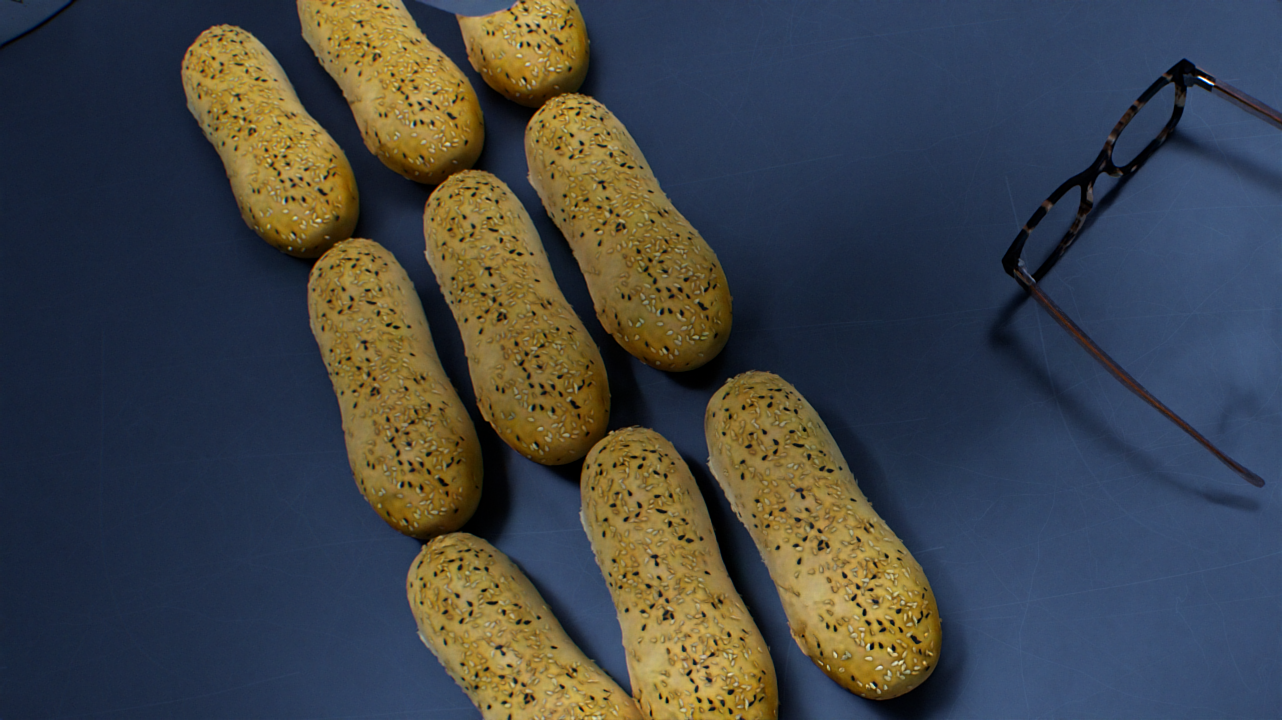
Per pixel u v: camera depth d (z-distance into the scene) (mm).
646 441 669
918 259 732
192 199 779
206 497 725
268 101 735
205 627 705
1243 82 747
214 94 737
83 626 710
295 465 726
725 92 769
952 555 687
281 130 728
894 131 754
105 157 794
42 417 748
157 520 724
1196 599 672
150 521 724
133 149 794
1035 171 741
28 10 816
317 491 721
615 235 691
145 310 761
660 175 757
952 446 702
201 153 788
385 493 668
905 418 708
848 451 706
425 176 737
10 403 752
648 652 634
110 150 795
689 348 689
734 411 660
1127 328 713
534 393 671
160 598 711
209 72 739
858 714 669
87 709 697
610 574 651
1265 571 674
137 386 748
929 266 730
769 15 781
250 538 717
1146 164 738
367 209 766
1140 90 750
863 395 713
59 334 762
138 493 729
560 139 706
